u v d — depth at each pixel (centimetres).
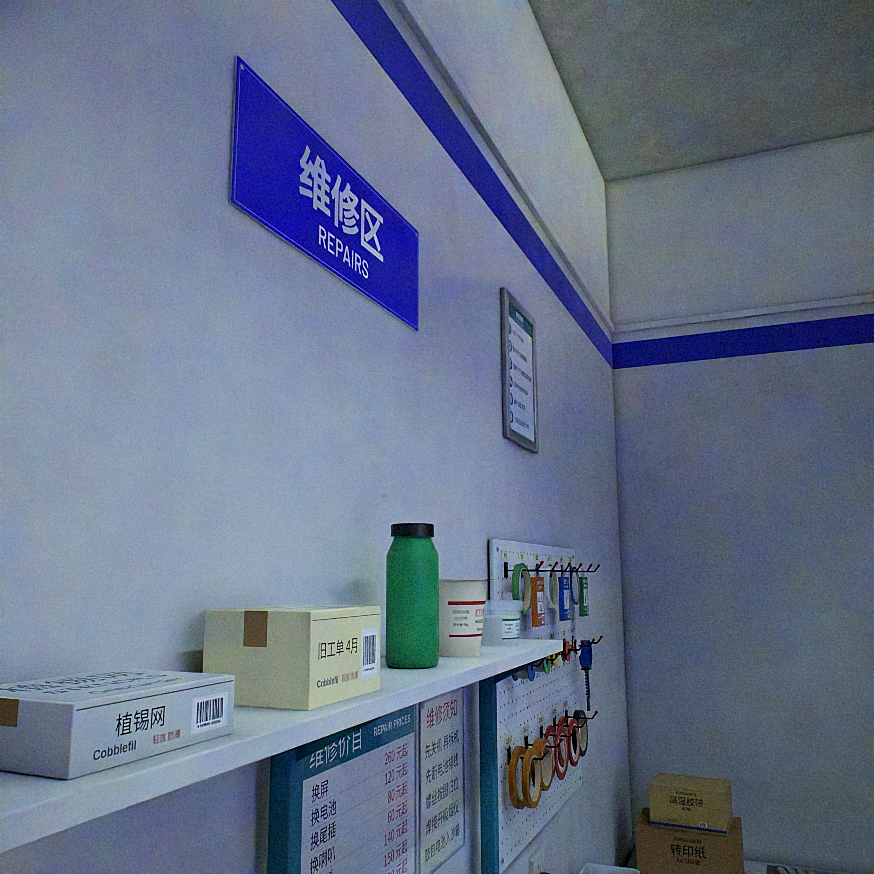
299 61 97.4
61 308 61.2
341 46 108.2
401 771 109.3
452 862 124.5
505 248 175.3
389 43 123.2
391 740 107.1
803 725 254.0
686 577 274.9
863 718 247.9
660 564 278.9
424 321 129.0
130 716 46.6
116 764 45.4
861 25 221.2
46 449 59.0
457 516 136.8
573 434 226.5
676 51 231.9
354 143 109.9
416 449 122.5
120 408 66.2
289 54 95.3
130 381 67.4
